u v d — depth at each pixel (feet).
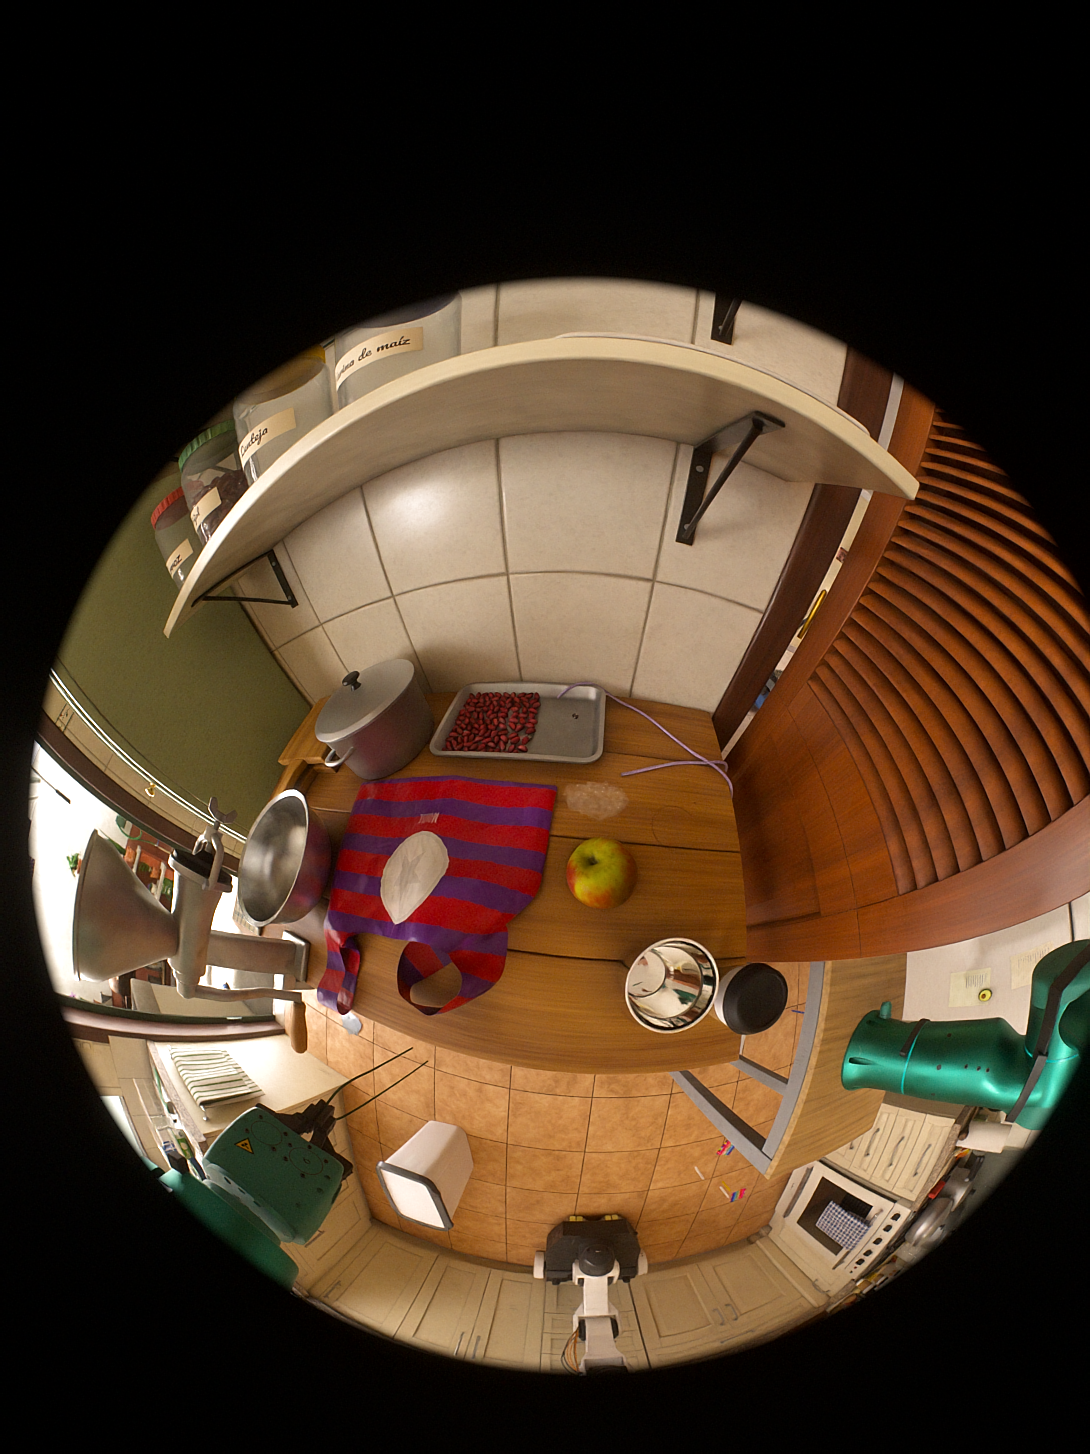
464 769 1.202
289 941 0.713
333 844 1.002
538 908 0.953
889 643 0.387
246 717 0.813
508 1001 0.800
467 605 0.977
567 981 0.844
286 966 0.638
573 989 0.832
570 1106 2.260
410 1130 1.726
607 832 1.092
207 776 0.574
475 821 1.063
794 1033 2.574
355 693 0.878
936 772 0.329
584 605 0.997
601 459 0.348
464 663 1.317
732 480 0.321
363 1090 1.899
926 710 0.328
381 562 0.651
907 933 0.386
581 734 1.305
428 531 0.576
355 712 0.844
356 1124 1.494
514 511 0.562
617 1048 0.737
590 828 1.096
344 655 1.108
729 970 0.649
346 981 0.739
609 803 1.149
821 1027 0.739
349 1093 1.790
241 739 0.816
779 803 1.202
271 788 1.180
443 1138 1.575
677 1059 0.710
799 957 0.889
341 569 0.593
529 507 0.550
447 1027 0.732
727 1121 0.900
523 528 0.640
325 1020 2.314
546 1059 0.710
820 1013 0.792
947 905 0.258
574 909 0.957
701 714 1.444
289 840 0.891
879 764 0.565
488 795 1.132
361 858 0.948
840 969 0.848
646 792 1.181
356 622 0.922
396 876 0.933
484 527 0.615
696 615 0.957
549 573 0.850
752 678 1.185
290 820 0.872
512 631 1.140
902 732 0.441
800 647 0.873
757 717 1.360
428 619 1.019
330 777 1.174
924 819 0.381
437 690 1.497
